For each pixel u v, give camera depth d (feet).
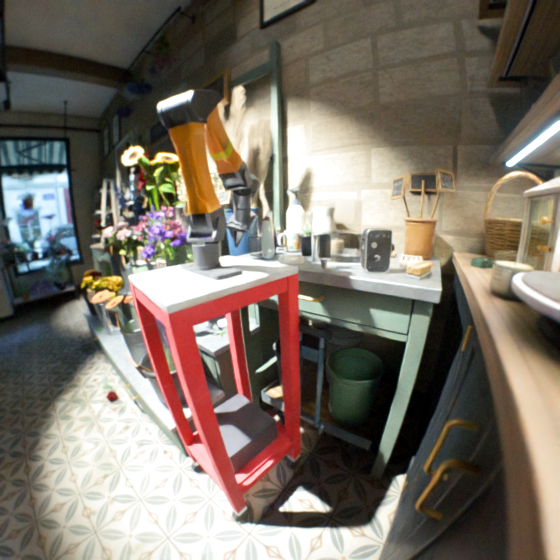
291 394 2.103
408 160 2.653
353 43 2.467
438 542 0.568
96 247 7.371
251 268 1.805
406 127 2.526
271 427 2.231
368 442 2.374
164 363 1.923
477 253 2.467
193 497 2.082
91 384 3.795
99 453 2.399
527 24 0.769
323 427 2.723
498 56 1.233
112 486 1.990
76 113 7.779
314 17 2.585
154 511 1.825
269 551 1.565
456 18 1.664
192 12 3.862
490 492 0.430
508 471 0.295
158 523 1.701
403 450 2.680
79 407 3.148
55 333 5.690
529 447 0.268
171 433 2.584
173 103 1.150
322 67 2.831
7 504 1.225
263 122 3.410
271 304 2.555
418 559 0.641
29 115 6.171
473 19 1.563
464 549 0.386
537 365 0.468
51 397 3.205
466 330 1.372
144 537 1.515
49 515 1.365
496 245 1.719
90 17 3.207
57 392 3.371
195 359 1.231
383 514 1.876
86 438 2.581
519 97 1.661
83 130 8.480
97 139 9.257
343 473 2.454
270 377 4.104
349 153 3.065
